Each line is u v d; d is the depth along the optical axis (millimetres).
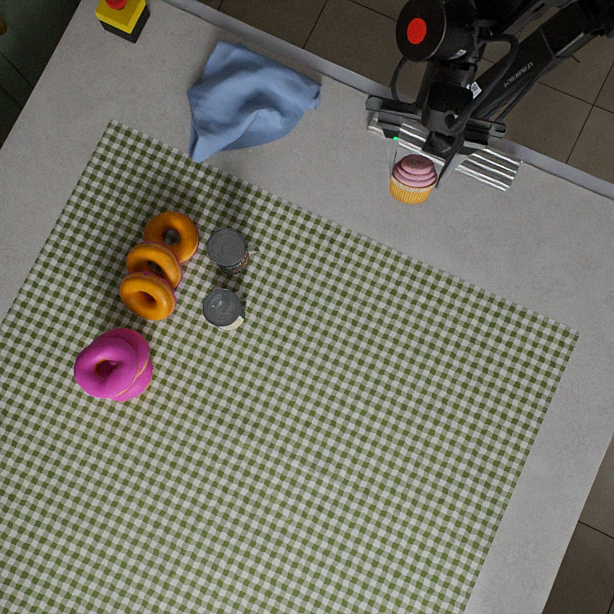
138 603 988
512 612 989
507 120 1951
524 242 1056
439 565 996
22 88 1366
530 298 1046
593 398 1027
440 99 591
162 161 1070
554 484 1011
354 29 1983
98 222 1057
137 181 1066
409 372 1030
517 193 1066
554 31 767
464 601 990
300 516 1003
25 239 1054
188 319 1039
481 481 1010
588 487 1011
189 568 994
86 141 1074
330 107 1083
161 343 1034
